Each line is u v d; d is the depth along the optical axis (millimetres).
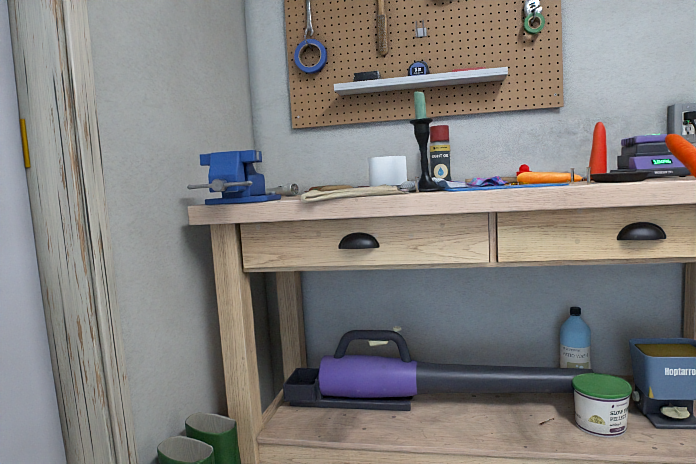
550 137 1567
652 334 1576
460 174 1641
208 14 1451
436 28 1575
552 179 1335
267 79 1739
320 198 1115
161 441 1142
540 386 1342
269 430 1351
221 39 1534
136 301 1073
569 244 1084
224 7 1561
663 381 1206
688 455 1096
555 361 1652
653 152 1280
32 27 881
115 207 1015
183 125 1294
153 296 1137
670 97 1479
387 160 1368
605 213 1060
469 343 1706
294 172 1761
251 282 1709
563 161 1568
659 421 1235
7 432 856
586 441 1191
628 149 1350
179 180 1267
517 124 1583
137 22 1105
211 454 1047
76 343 948
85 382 955
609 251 1068
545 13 1502
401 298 1737
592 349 1622
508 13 1524
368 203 1111
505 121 1590
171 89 1241
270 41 1719
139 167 1100
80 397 962
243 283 1276
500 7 1527
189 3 1341
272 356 1871
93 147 936
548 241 1092
